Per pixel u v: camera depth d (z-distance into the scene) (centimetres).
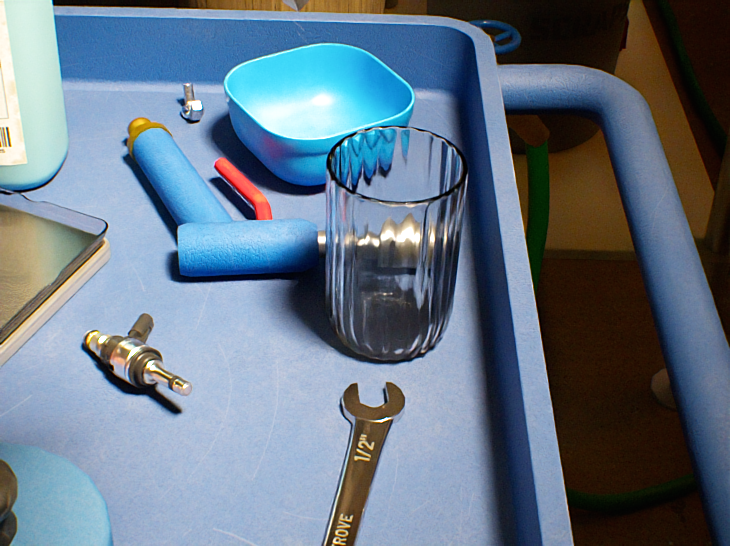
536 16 162.5
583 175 173.2
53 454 55.4
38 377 62.0
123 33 81.6
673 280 62.1
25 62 69.1
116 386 61.8
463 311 67.2
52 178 75.4
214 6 103.1
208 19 81.1
